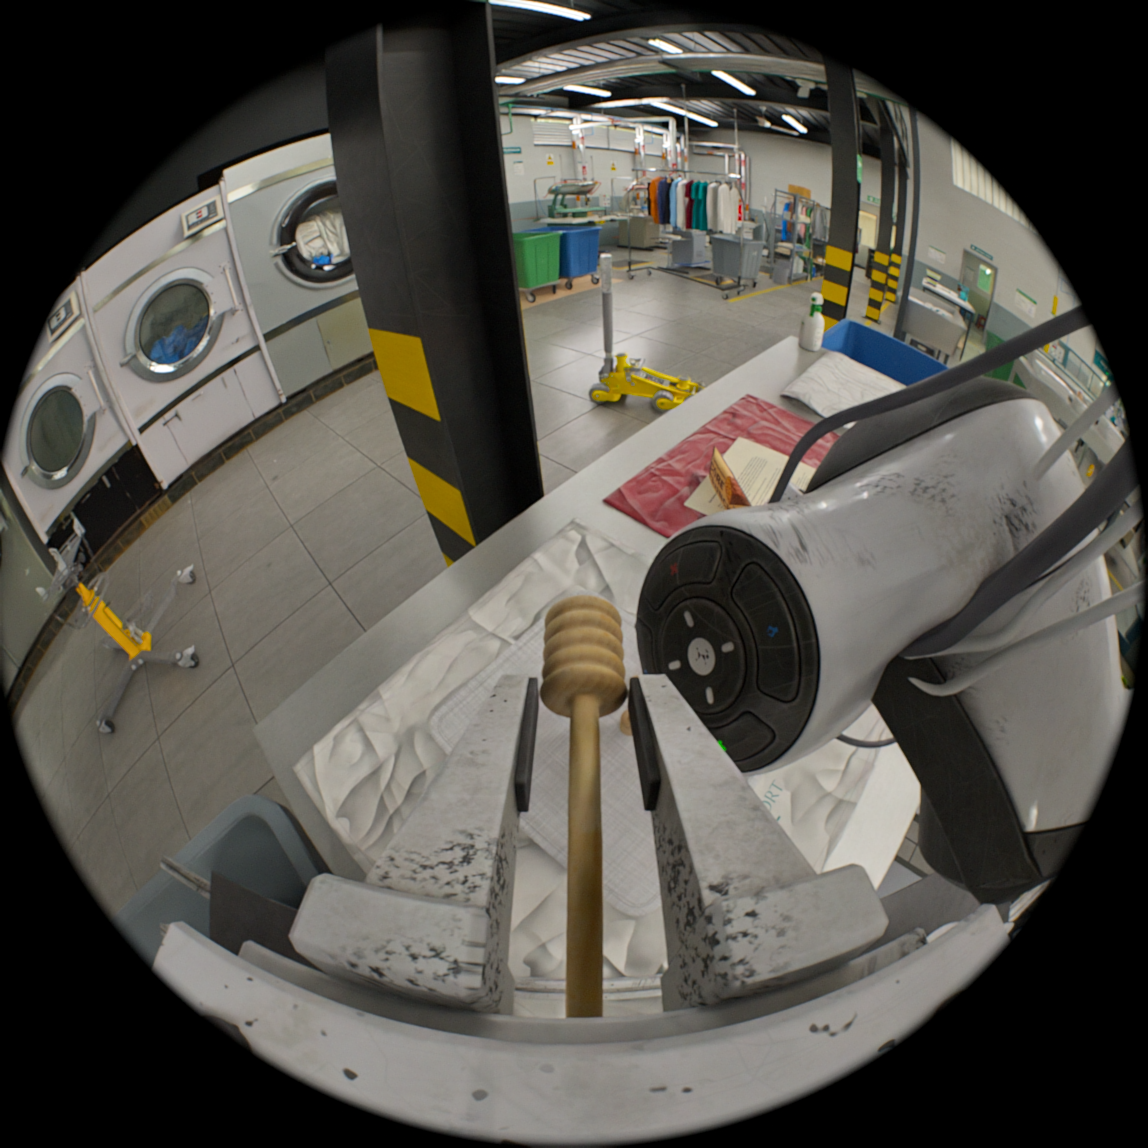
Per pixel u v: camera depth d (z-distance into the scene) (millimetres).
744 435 753
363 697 461
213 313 1932
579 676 93
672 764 64
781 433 758
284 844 382
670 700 85
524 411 825
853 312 4527
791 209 5513
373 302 585
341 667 488
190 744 1206
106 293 1053
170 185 913
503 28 1398
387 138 311
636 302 4093
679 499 642
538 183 5515
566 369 2912
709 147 6566
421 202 487
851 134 1232
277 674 1441
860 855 298
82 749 1044
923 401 92
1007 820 53
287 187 1741
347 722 437
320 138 1586
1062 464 55
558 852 343
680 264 5239
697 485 662
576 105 4454
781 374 946
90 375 1270
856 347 1662
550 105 4348
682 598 117
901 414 99
